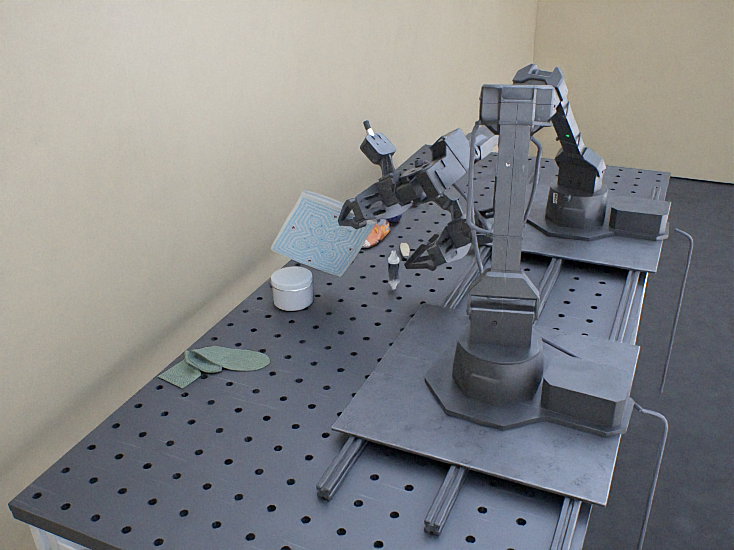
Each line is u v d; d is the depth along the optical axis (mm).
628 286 1397
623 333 1254
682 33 3584
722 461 2027
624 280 1458
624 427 1017
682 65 3647
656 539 1796
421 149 2197
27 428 1119
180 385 1183
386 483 983
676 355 2478
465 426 1041
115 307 1252
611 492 1936
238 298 1613
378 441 1020
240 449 1049
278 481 991
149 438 1075
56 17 1033
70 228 1127
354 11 1883
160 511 948
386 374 1155
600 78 3834
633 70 3751
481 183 1940
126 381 1313
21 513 963
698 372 2391
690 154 3818
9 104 987
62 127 1077
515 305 1058
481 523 918
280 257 1755
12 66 981
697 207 3568
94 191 1159
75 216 1132
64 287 1137
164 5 1230
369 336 1301
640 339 2568
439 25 2488
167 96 1278
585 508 935
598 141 3983
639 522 1844
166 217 1335
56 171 1082
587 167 1549
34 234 1065
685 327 2629
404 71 2271
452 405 1069
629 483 1963
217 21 1370
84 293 1179
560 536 872
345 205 1275
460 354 1082
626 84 3795
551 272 1459
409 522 922
